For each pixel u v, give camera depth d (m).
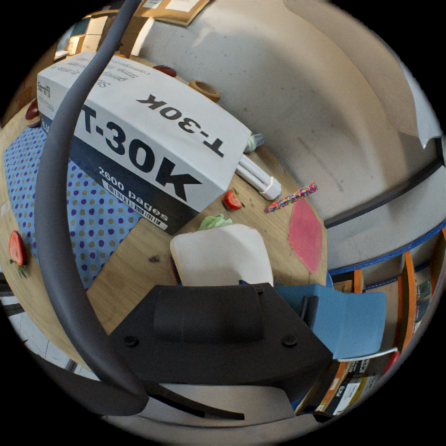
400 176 0.238
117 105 0.066
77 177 0.132
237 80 0.347
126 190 0.134
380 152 0.259
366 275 0.653
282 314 0.055
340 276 0.795
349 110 0.249
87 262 0.115
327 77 0.215
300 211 0.393
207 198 0.103
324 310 0.139
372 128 0.232
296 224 0.380
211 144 0.100
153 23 0.174
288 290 0.197
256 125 0.443
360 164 0.338
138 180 0.112
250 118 0.433
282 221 0.347
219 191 0.093
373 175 0.326
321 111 0.306
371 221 0.434
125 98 0.072
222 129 0.117
